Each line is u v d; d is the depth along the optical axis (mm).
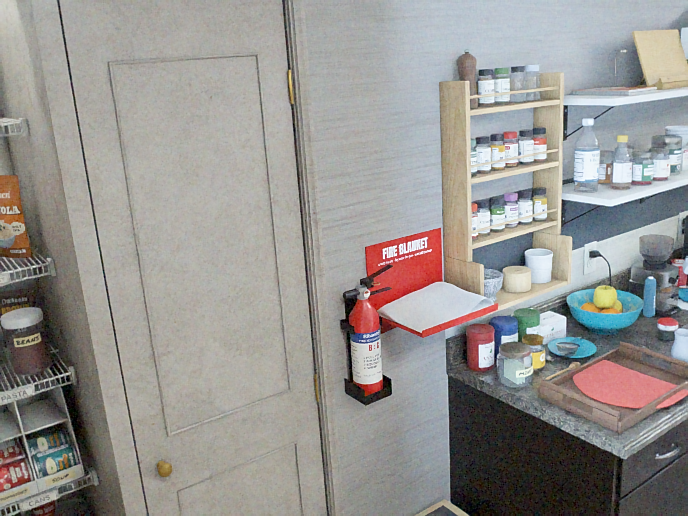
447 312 1809
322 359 1789
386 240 1854
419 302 1851
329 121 1671
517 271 2062
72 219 1357
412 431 2065
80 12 1290
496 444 1985
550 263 2118
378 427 1976
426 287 1928
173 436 1588
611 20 2250
